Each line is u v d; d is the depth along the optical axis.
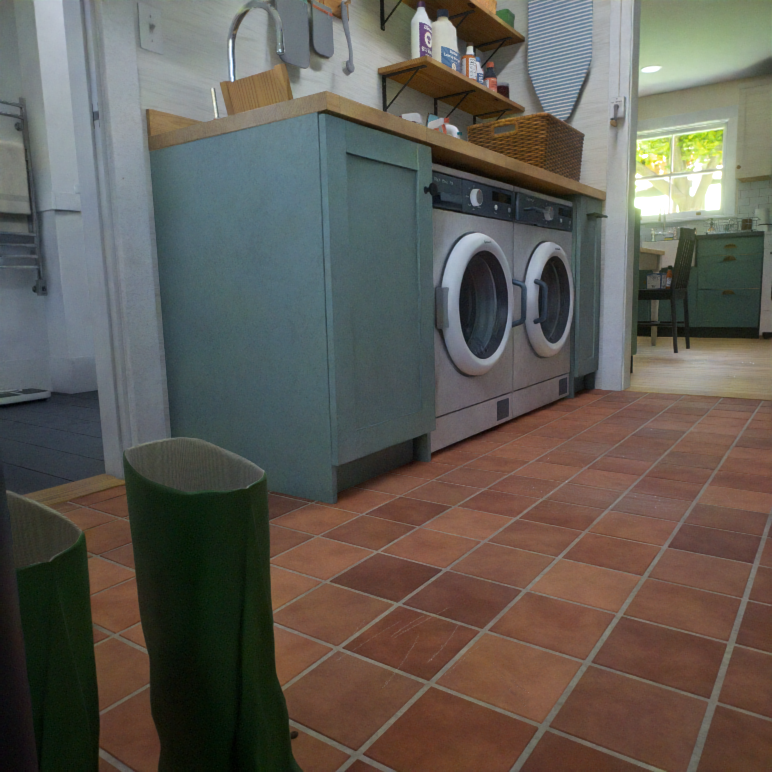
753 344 5.097
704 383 3.195
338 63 2.339
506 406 2.327
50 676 0.355
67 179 3.319
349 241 1.490
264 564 0.502
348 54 2.382
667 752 0.688
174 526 0.471
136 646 0.927
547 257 2.429
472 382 2.096
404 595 1.058
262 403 1.611
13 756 0.115
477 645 0.904
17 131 3.284
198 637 0.480
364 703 0.783
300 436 1.550
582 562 1.169
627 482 1.630
